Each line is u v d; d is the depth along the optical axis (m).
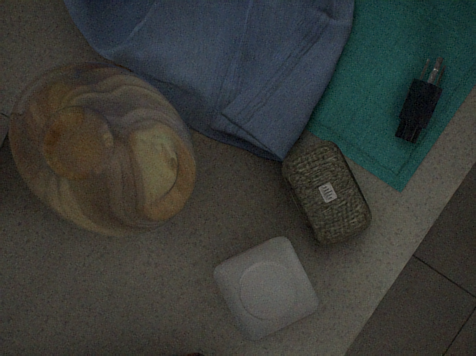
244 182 0.812
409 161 0.812
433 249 1.808
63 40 0.817
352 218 0.777
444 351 1.800
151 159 0.633
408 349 1.800
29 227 0.810
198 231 0.810
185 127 0.704
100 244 0.809
